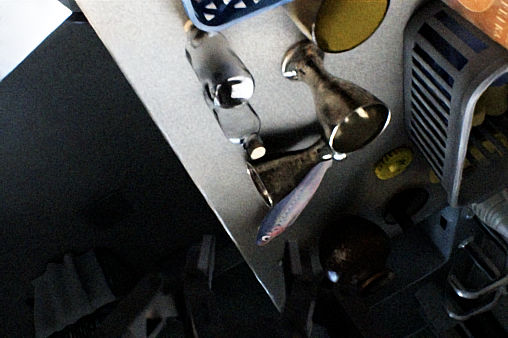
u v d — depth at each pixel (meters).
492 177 0.708
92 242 2.111
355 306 0.226
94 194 1.898
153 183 2.004
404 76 0.642
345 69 0.586
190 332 0.205
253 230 0.773
